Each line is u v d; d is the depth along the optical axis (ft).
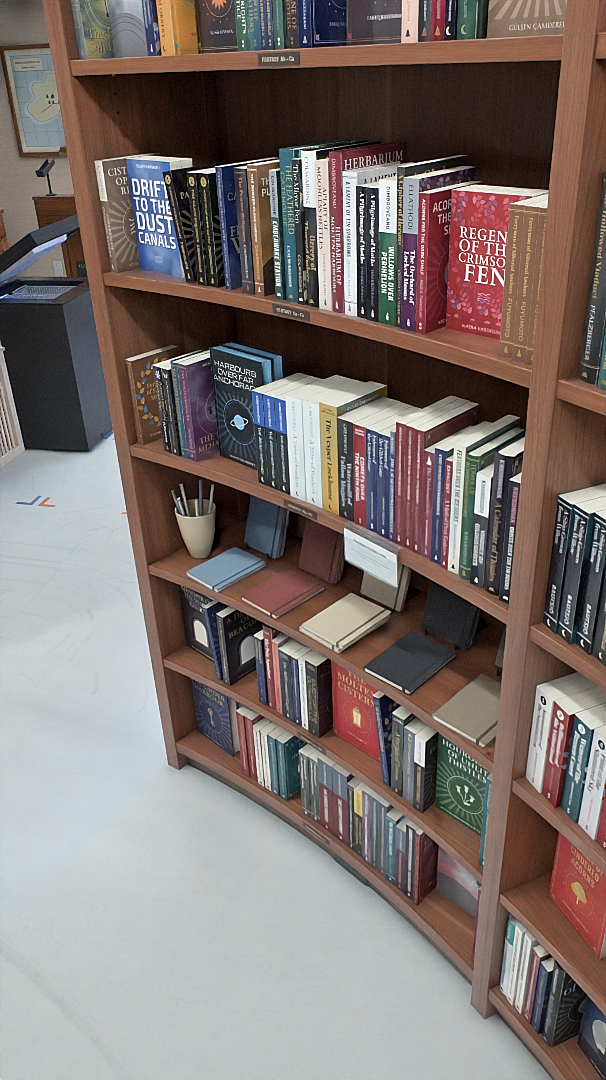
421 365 5.495
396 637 5.846
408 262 4.070
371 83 4.954
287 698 6.464
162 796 7.667
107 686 9.047
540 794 4.576
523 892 5.141
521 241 3.532
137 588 10.693
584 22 2.921
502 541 4.226
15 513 12.628
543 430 3.664
